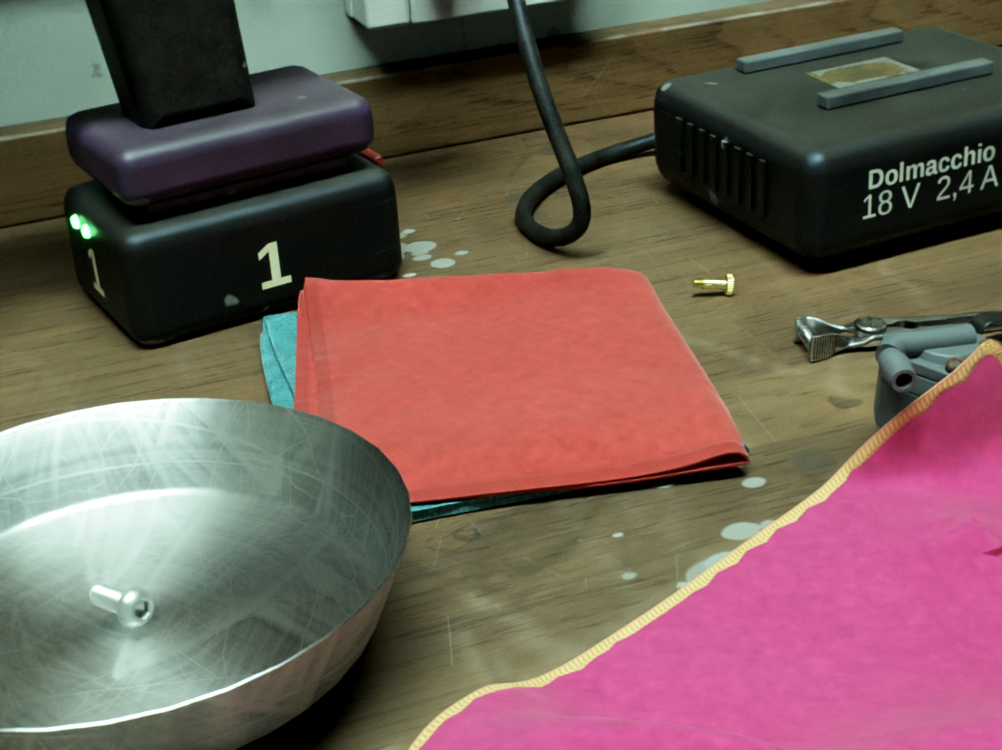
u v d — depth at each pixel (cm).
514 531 47.2
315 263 61.5
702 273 62.8
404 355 55.0
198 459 47.5
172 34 57.6
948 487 47.6
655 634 42.1
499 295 58.6
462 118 77.3
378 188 61.9
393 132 76.3
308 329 57.2
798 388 54.0
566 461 48.8
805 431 51.5
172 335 59.6
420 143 77.0
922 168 61.5
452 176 74.1
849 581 43.7
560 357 54.2
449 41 77.7
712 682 40.2
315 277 61.7
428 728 37.9
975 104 63.3
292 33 74.8
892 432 47.6
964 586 43.0
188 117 59.2
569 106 79.1
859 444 50.5
